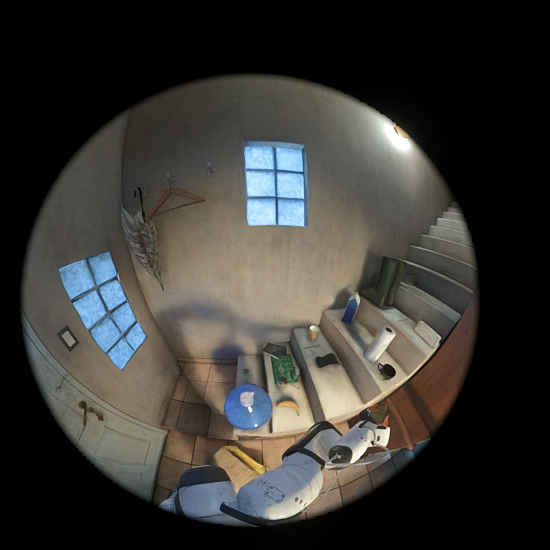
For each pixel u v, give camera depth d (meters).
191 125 0.317
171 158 0.438
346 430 0.709
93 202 0.308
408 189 0.394
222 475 0.102
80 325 0.340
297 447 0.173
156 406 0.790
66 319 0.257
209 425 0.835
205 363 1.334
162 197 0.530
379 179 0.441
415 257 0.619
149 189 0.525
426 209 0.416
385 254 0.740
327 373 0.653
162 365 1.052
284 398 0.689
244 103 0.239
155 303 0.956
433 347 0.253
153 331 1.008
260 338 1.148
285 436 0.812
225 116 0.303
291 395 0.702
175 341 1.183
